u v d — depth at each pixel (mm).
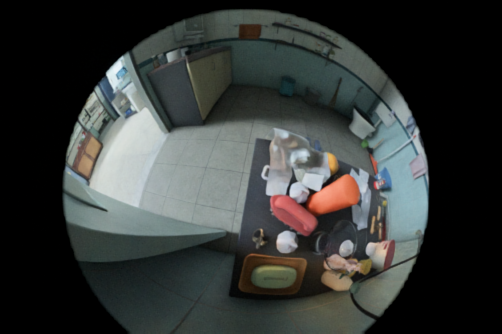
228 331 86
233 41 578
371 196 295
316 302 164
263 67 1029
